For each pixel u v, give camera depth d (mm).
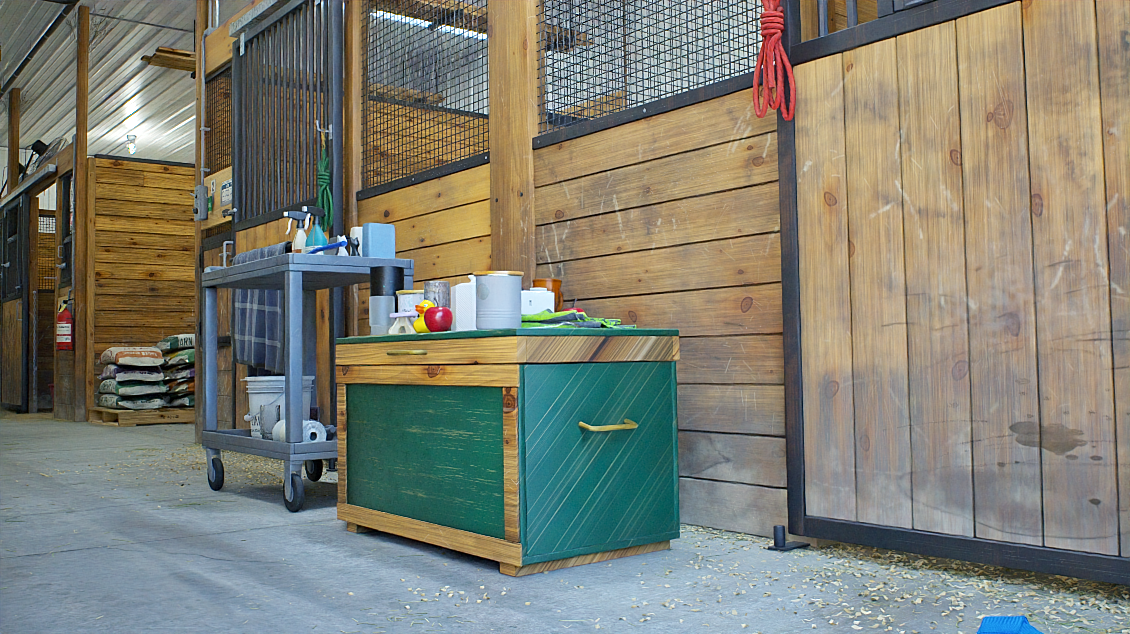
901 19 2225
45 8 8770
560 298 2869
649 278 2985
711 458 2777
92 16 9008
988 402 2057
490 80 3629
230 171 5700
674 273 2903
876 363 2271
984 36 2076
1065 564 1919
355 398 2801
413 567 2325
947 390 2131
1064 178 1942
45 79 10955
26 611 1939
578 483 2287
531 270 3421
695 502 2820
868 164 2296
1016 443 2008
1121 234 1855
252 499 3524
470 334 2333
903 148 2224
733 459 2713
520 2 3492
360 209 4455
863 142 2308
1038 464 1973
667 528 2454
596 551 2310
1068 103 1937
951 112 2134
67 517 3149
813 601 1936
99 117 12693
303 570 2307
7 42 9606
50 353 11440
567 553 2257
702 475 2802
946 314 2136
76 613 1922
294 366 3198
